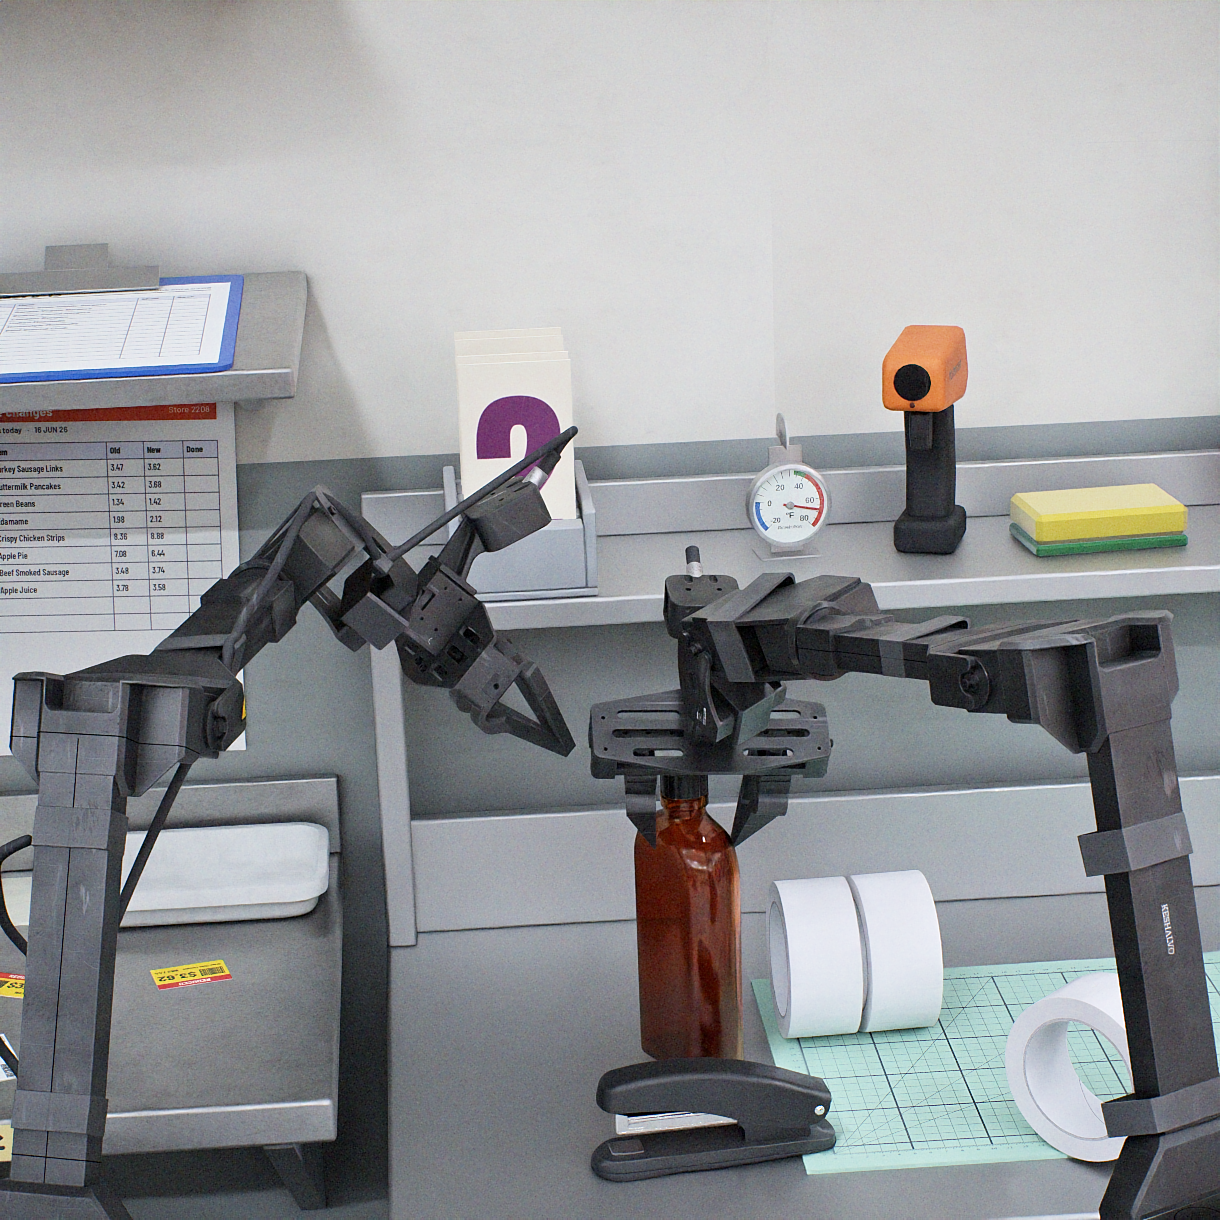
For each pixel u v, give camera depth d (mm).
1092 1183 1885
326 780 2289
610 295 2215
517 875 2299
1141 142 2211
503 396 2057
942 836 2314
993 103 2195
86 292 2110
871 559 2149
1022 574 2100
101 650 2260
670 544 2205
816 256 2217
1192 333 2254
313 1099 1898
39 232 2172
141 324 1997
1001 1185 1886
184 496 2231
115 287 2112
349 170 2176
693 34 2166
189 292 2103
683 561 2160
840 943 2044
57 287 2112
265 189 2175
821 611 1757
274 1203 2399
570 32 2160
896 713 2321
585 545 2074
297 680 2280
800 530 2157
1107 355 2254
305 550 1795
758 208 2204
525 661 1920
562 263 2205
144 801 2283
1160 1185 1539
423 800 2313
